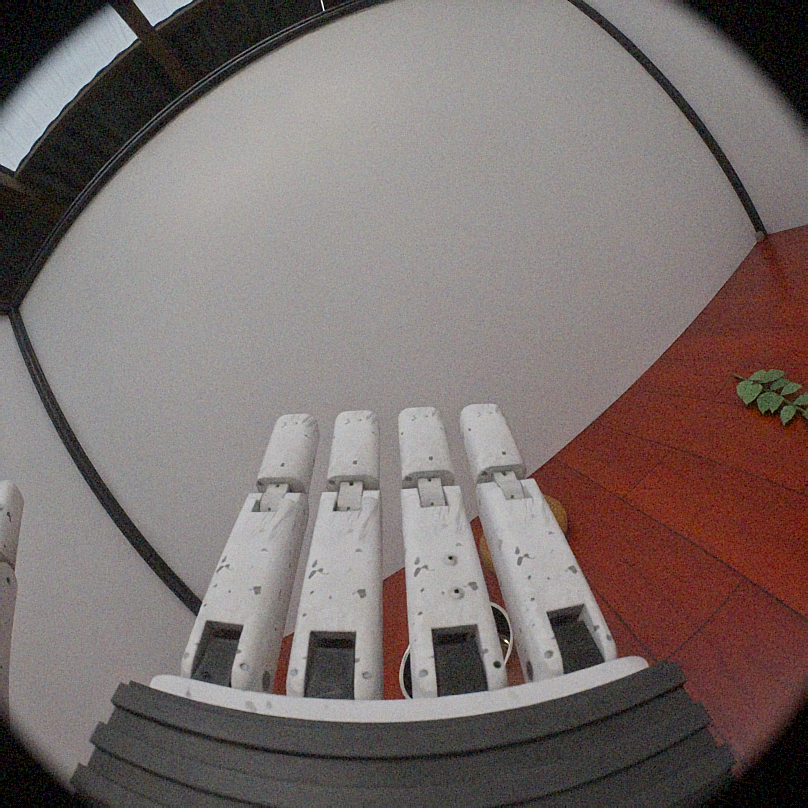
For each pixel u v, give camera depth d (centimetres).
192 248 40.2
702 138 38.5
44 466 35.2
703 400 30.1
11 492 5.9
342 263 41.5
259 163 38.8
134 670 29.2
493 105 38.4
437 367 43.9
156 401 43.0
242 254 40.7
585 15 33.7
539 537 6.6
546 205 41.1
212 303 41.5
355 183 39.9
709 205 41.0
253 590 5.7
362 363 43.5
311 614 5.3
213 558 46.7
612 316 43.6
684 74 30.4
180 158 37.7
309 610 5.4
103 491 43.1
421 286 42.3
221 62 71.4
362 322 42.7
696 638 13.5
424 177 40.1
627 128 38.8
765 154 28.1
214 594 5.5
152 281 40.5
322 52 35.7
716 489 21.0
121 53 42.9
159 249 39.8
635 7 24.4
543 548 6.3
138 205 38.4
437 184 40.3
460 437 45.3
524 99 38.2
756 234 41.0
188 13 43.1
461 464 45.8
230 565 6.2
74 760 12.5
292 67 36.0
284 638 48.8
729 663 10.3
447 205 40.8
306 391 43.7
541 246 42.0
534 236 41.7
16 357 37.0
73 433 42.7
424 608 5.4
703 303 43.7
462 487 46.3
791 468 15.3
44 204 60.7
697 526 20.2
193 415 43.5
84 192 35.4
